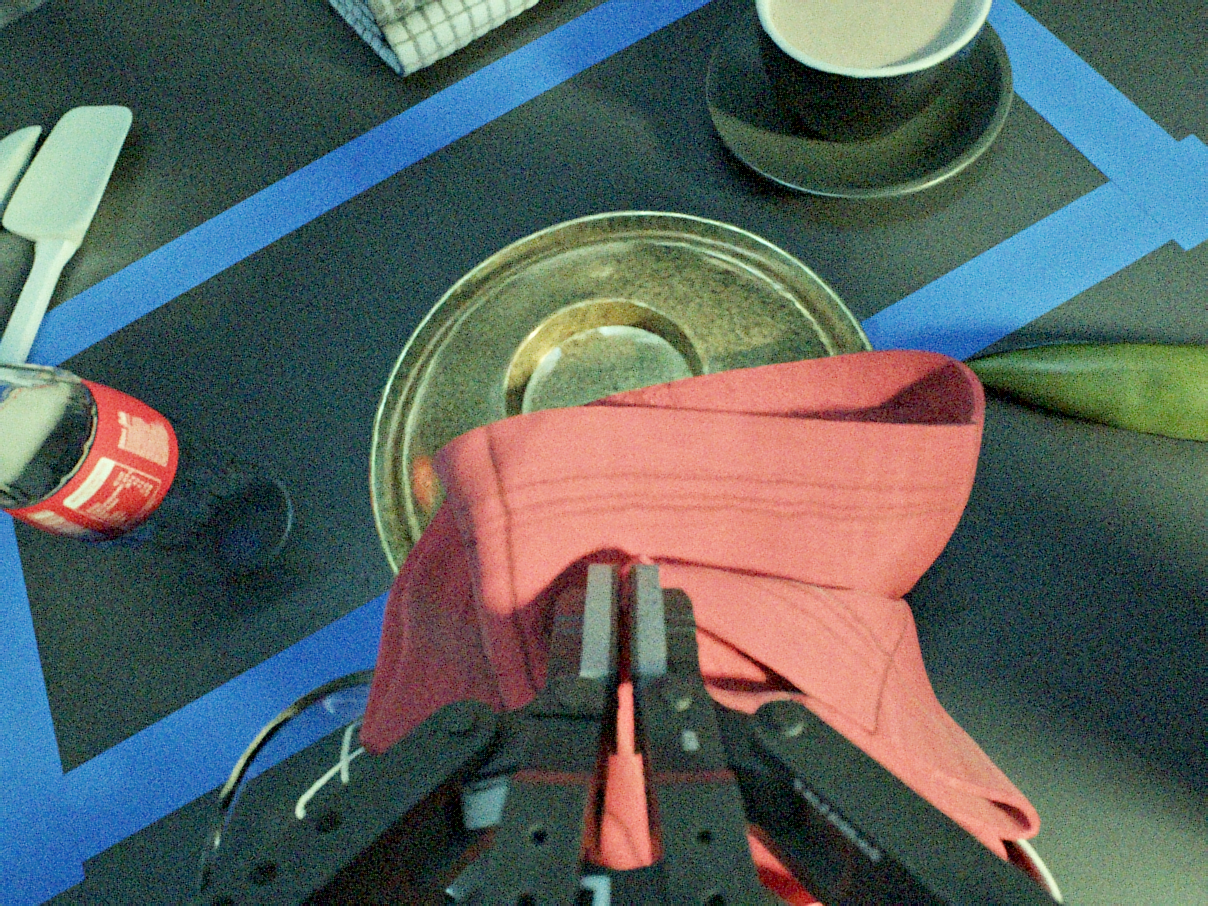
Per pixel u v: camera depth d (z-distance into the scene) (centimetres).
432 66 40.5
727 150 35.4
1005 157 32.8
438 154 38.2
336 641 30.1
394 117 39.6
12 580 33.5
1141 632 25.5
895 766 18.1
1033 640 26.0
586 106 37.7
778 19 30.0
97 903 28.0
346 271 36.5
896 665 20.0
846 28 29.3
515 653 15.5
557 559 16.5
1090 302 29.9
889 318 31.0
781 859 12.4
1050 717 25.1
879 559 19.4
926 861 9.9
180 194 40.3
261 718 29.5
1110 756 24.4
